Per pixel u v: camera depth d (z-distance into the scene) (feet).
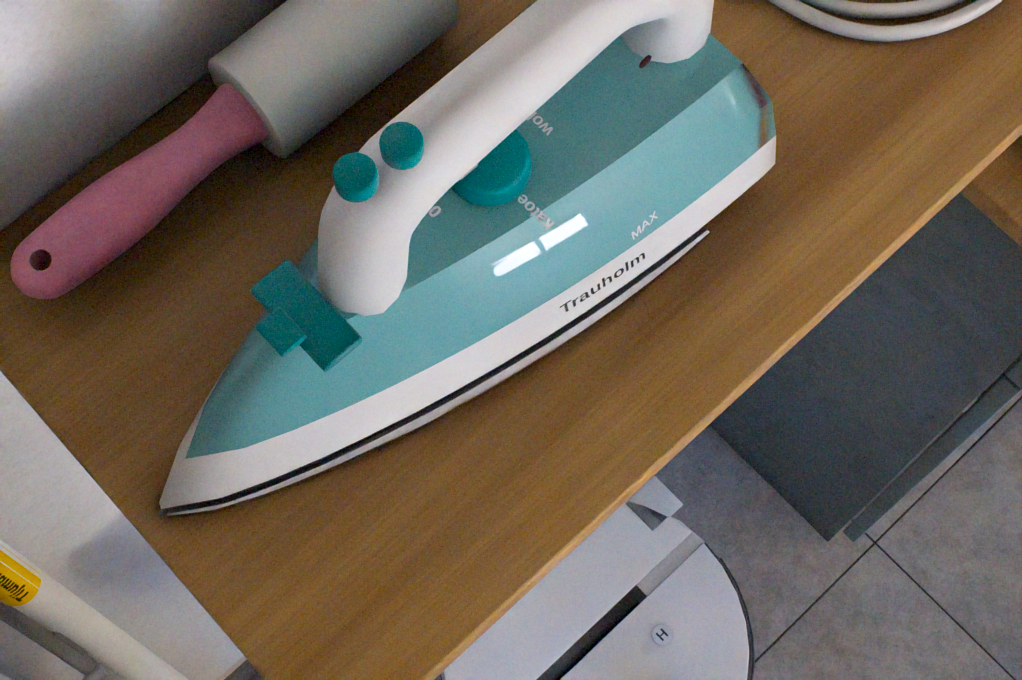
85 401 2.016
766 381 4.929
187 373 2.030
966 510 5.603
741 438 5.519
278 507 1.968
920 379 4.030
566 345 2.049
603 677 5.110
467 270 1.837
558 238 1.874
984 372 3.724
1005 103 2.183
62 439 1.999
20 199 2.089
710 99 1.915
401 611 1.923
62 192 2.121
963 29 2.225
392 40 2.066
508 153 1.838
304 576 1.938
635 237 1.949
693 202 1.980
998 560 5.540
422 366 1.890
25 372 2.029
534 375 2.034
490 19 2.223
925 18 2.230
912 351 3.954
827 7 2.216
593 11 1.679
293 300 1.790
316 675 1.895
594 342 2.051
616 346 2.049
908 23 2.227
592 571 5.230
